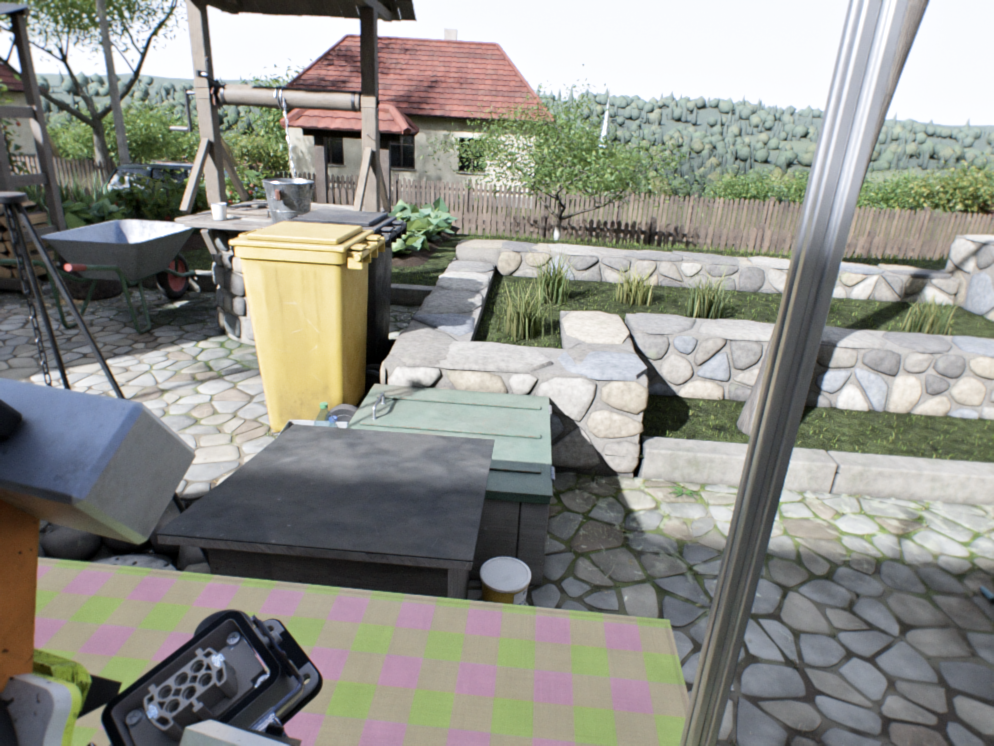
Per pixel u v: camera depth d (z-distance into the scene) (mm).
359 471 1475
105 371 1548
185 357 3744
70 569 778
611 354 2789
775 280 4482
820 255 336
